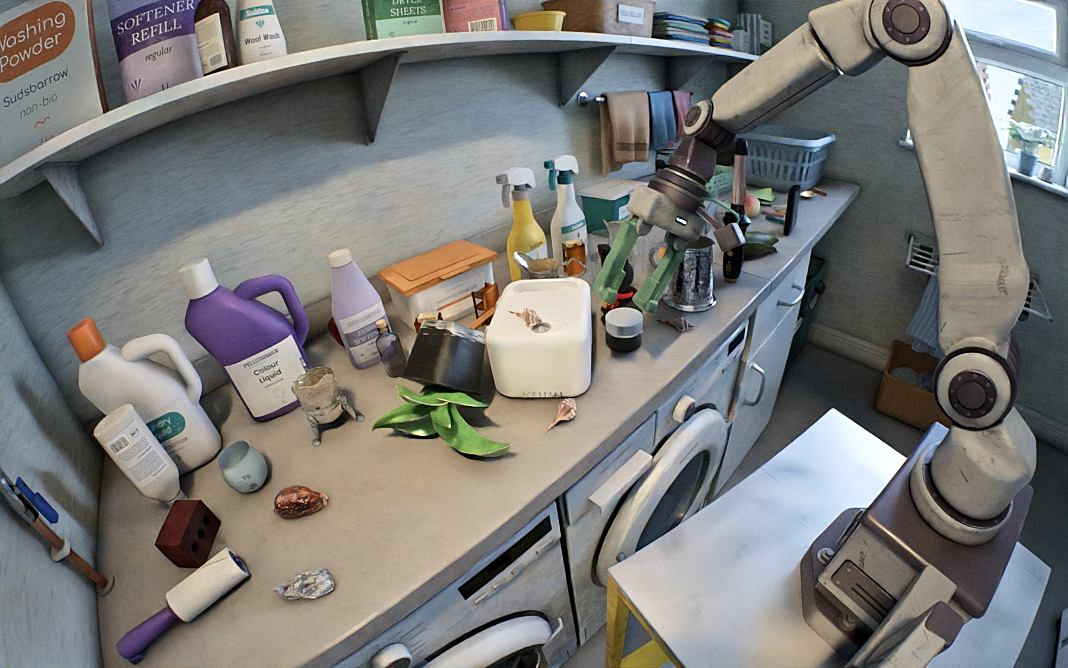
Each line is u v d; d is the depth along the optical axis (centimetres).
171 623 29.0
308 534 42.9
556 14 72.7
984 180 19.9
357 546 41.7
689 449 79.0
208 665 27.1
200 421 51.2
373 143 77.8
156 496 40.8
